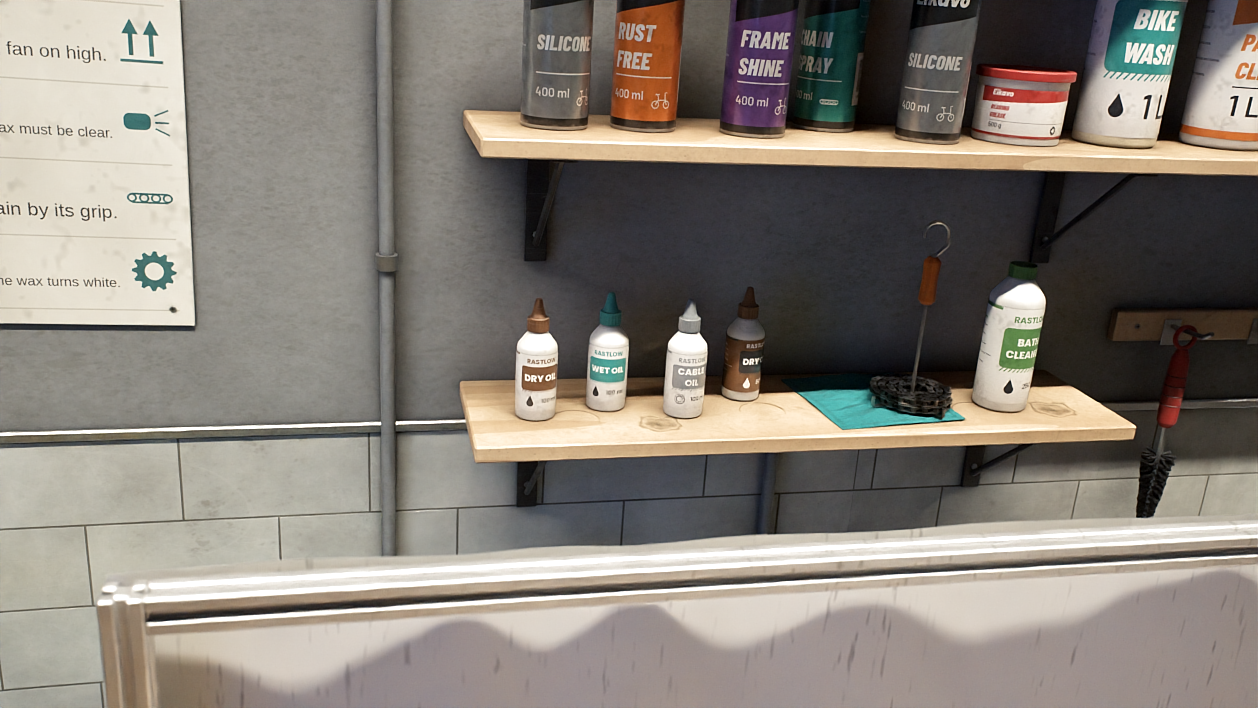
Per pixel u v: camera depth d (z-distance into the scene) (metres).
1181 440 1.539
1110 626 0.697
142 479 1.237
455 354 1.272
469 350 1.274
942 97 1.141
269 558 1.301
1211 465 1.565
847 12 1.154
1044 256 1.388
